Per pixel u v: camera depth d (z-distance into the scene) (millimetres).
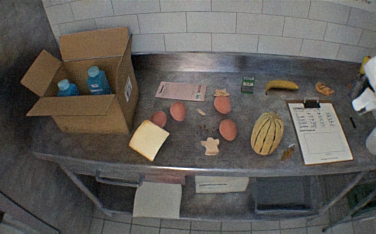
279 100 963
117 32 845
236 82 1048
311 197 1235
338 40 916
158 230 1474
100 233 1452
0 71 681
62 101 721
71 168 922
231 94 1000
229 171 772
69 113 663
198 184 1318
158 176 874
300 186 1388
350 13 805
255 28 943
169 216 1330
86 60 895
